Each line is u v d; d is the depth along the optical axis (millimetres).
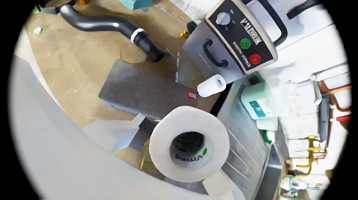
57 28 141
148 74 145
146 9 286
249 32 155
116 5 240
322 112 206
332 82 157
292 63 257
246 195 289
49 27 127
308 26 143
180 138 93
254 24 140
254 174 335
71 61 160
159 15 311
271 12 128
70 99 149
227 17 157
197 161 52
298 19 154
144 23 273
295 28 179
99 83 186
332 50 115
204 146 60
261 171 369
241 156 312
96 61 190
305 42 179
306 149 394
